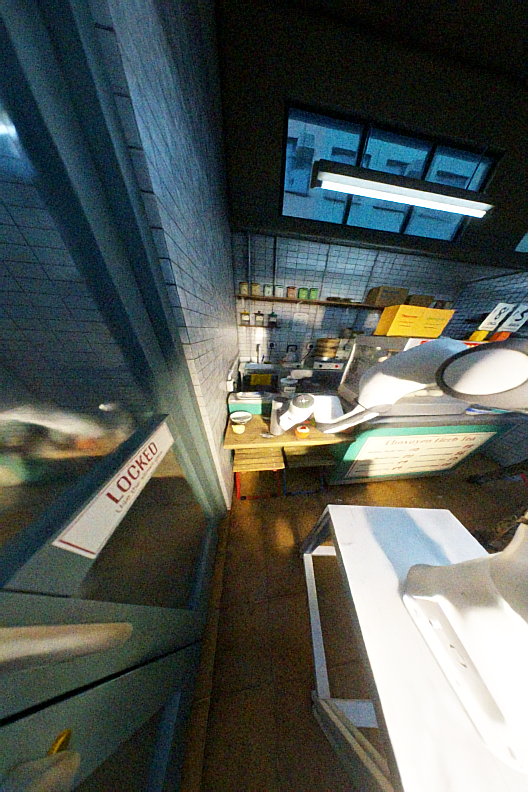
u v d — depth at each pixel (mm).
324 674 517
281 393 1008
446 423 863
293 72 1027
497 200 1073
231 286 1404
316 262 1610
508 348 178
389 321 720
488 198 1062
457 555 423
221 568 817
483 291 1961
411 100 1135
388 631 309
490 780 208
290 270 1623
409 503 1185
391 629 311
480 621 253
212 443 668
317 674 516
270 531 977
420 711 244
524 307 625
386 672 271
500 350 182
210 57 745
